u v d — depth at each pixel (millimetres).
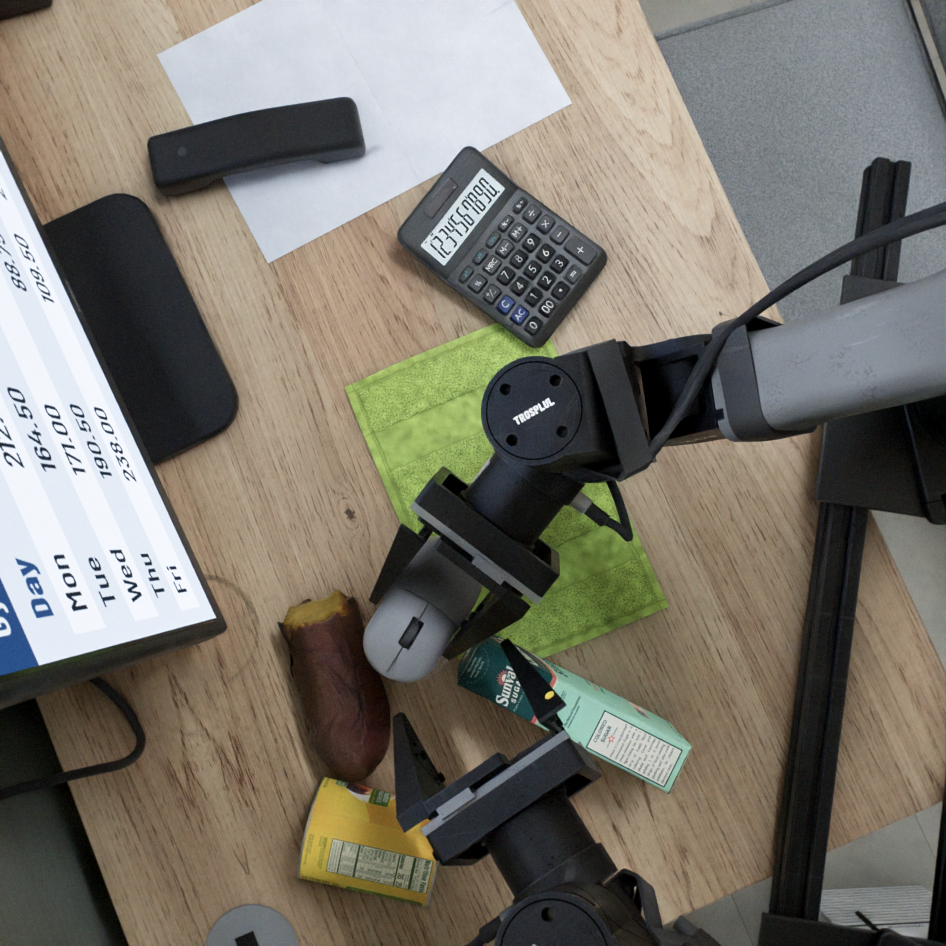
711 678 827
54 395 615
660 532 837
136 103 871
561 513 835
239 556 836
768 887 1517
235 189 863
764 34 1158
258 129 828
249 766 820
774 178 1145
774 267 1126
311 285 857
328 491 841
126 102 871
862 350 483
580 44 876
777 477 842
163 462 843
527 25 877
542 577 618
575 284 840
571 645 825
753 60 1154
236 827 816
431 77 872
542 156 867
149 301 843
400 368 846
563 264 838
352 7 878
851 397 493
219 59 874
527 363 547
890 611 831
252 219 861
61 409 615
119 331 841
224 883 812
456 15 877
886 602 832
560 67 874
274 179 864
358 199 863
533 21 878
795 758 801
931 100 1151
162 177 833
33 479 535
